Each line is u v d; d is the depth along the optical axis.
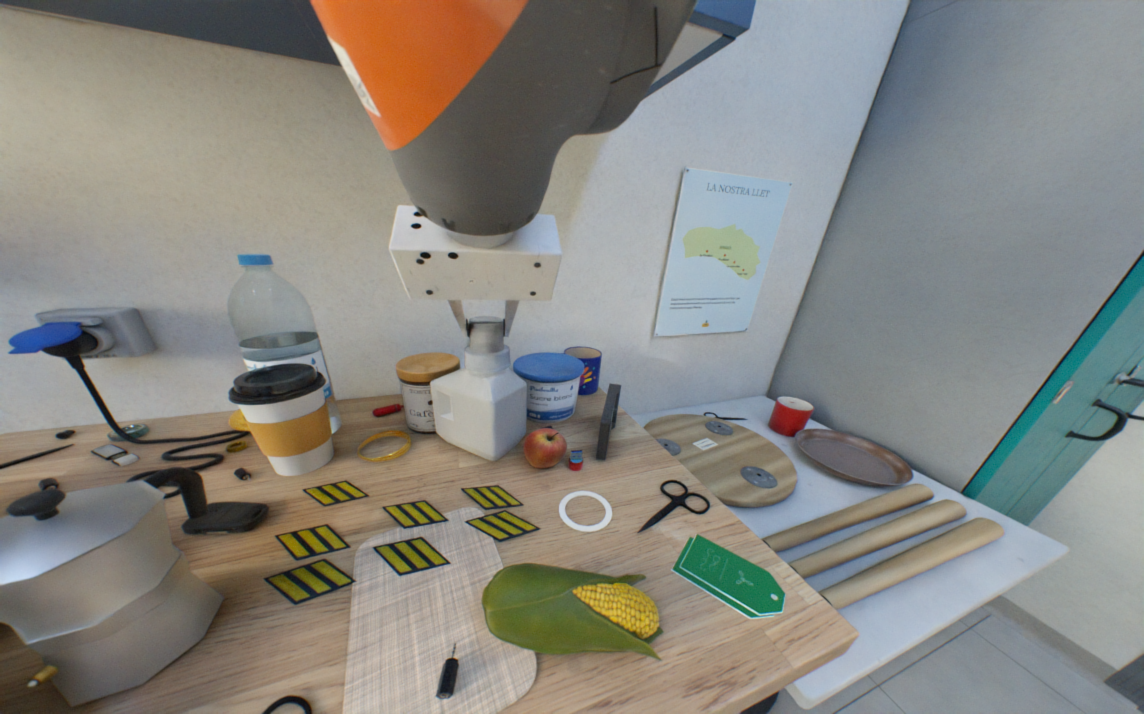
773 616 0.298
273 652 0.257
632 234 0.705
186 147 0.444
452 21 0.121
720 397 1.021
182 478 0.274
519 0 0.120
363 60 0.138
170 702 0.228
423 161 0.181
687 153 0.672
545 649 0.249
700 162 0.689
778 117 0.704
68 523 0.203
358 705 0.229
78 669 0.217
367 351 0.627
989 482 0.655
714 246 0.772
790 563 0.484
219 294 0.520
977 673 0.922
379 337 0.624
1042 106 0.554
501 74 0.138
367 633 0.270
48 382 0.497
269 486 0.420
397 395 0.667
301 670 0.247
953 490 0.678
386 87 0.146
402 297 0.608
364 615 0.283
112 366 0.513
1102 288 0.518
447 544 0.351
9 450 0.462
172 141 0.438
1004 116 0.591
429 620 0.281
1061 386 0.563
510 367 0.741
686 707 0.237
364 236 0.551
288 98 0.457
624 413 0.638
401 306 0.614
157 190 0.452
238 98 0.442
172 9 0.343
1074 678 0.920
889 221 0.753
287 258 0.529
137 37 0.395
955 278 0.665
